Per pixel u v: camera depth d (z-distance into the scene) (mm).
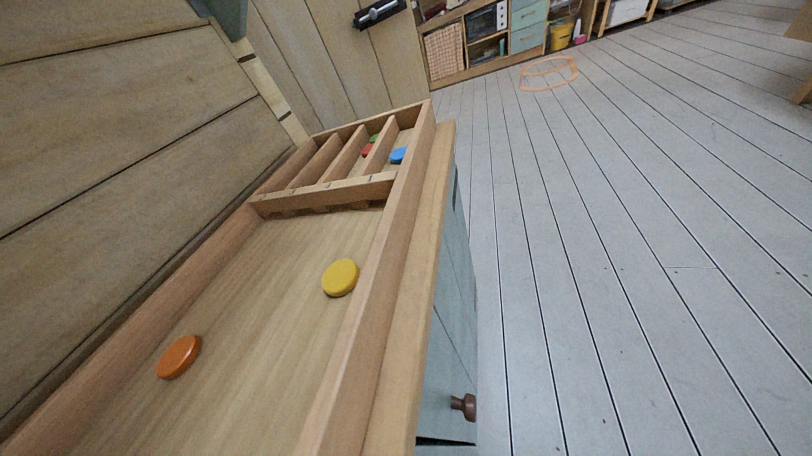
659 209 942
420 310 186
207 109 366
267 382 177
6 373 206
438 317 281
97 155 260
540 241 1032
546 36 2785
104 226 263
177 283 277
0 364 204
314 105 731
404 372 158
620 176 1121
